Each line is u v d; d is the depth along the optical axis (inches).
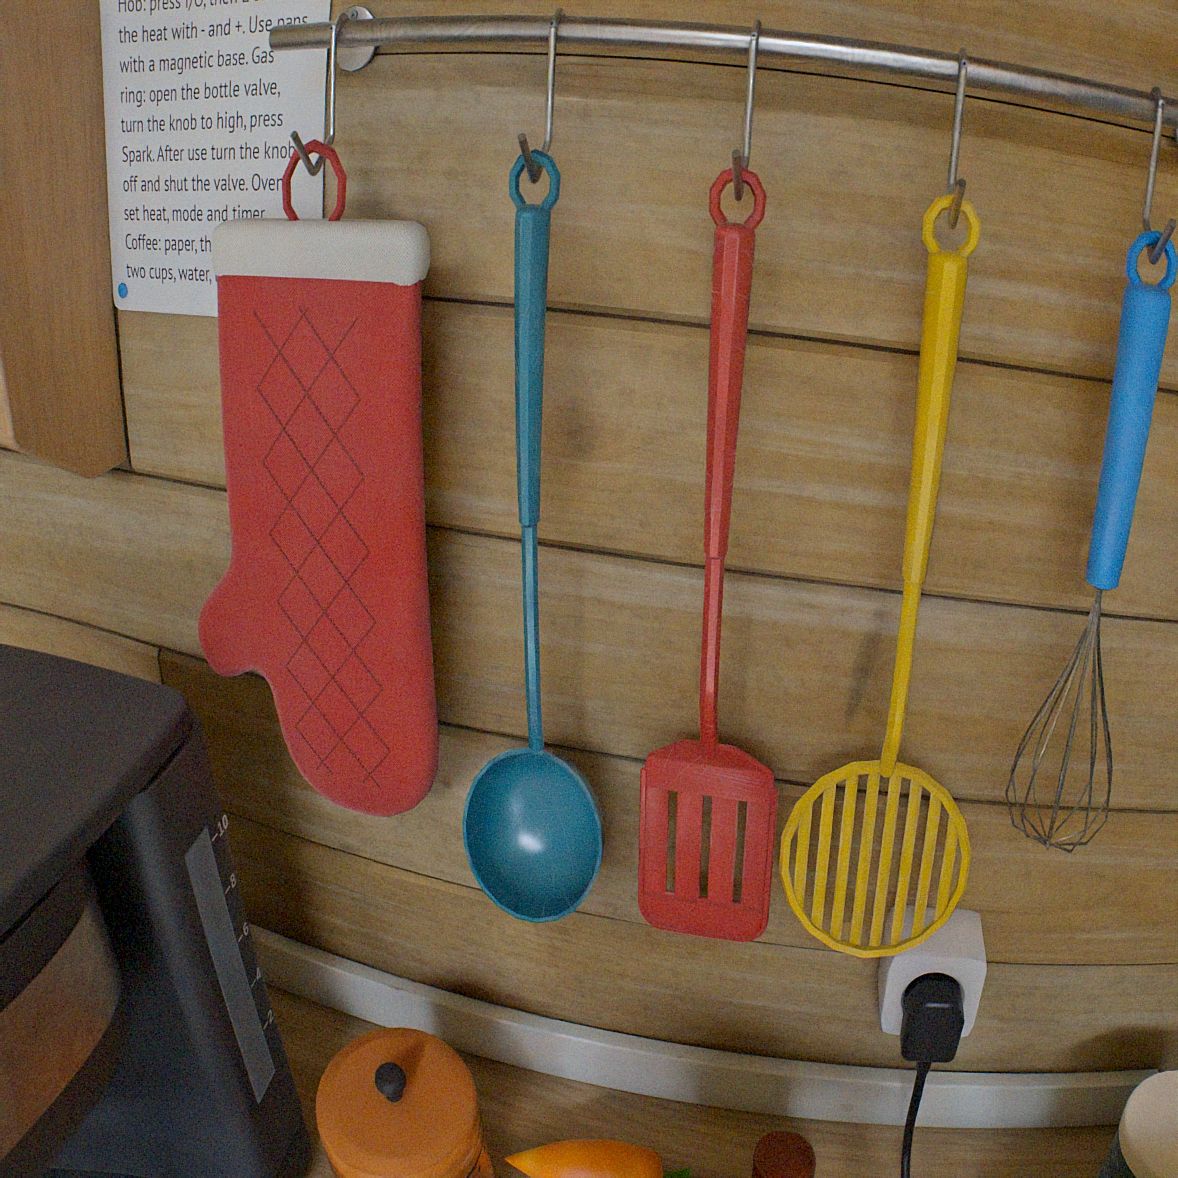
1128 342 15.95
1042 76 15.72
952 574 20.44
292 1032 23.11
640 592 20.74
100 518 20.75
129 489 20.47
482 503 20.26
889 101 17.82
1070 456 19.66
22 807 11.94
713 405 16.28
